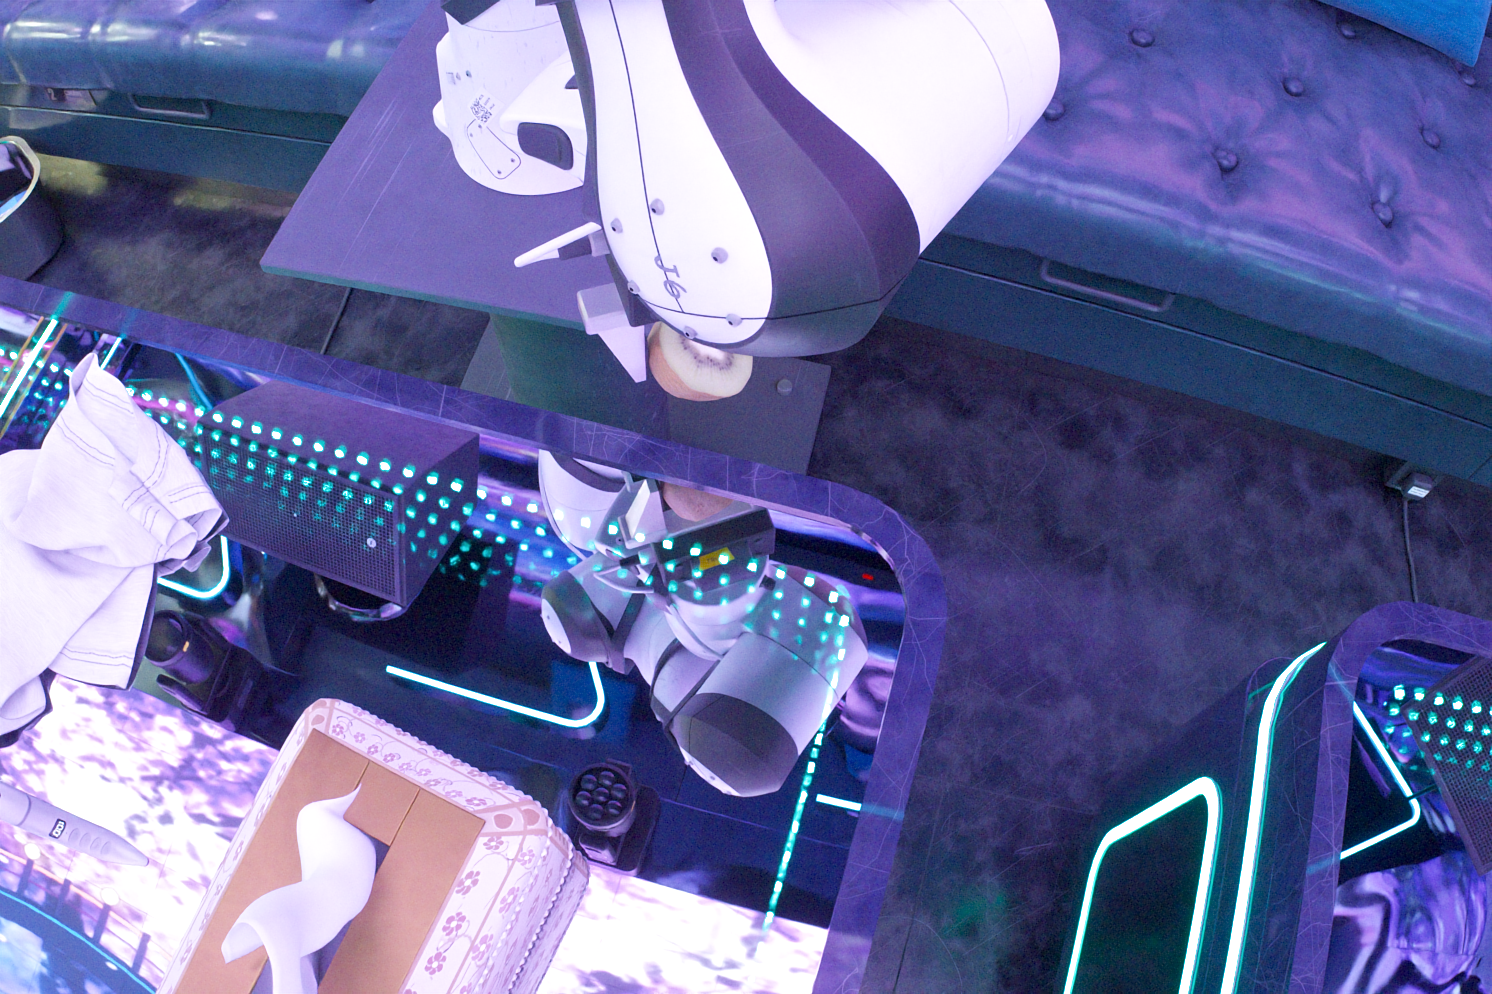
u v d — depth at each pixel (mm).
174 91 1170
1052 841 1095
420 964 391
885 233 286
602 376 962
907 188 292
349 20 1101
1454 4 1073
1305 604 1233
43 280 1445
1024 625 1217
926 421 1346
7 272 1388
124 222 1501
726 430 1319
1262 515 1293
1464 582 1249
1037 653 1201
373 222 744
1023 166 995
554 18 643
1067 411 1360
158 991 387
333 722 445
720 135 266
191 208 1512
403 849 412
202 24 1106
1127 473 1318
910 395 1364
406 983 385
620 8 259
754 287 287
